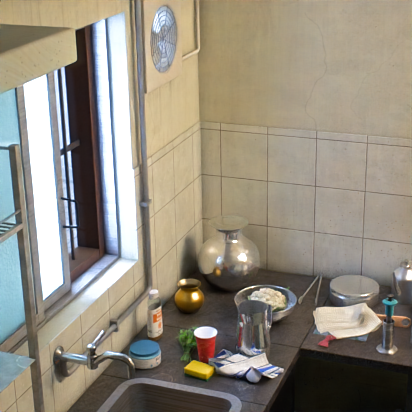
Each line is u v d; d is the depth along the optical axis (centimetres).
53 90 287.6
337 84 356.6
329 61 354.6
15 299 277.1
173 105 354.6
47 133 288.7
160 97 342.1
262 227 388.6
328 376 403.2
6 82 163.4
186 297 355.1
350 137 361.5
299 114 366.2
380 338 338.1
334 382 403.2
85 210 332.6
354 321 345.1
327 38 351.7
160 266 359.1
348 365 397.8
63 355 286.1
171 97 351.9
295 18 353.4
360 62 350.5
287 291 357.6
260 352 321.1
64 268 307.5
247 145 378.0
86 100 316.8
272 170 378.0
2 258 267.7
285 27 356.0
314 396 409.2
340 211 373.8
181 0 350.4
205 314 357.8
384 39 344.4
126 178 327.8
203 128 382.3
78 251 334.2
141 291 344.3
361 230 373.4
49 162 291.8
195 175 383.7
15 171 197.1
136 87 321.5
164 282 364.8
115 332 326.7
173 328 347.8
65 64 182.4
